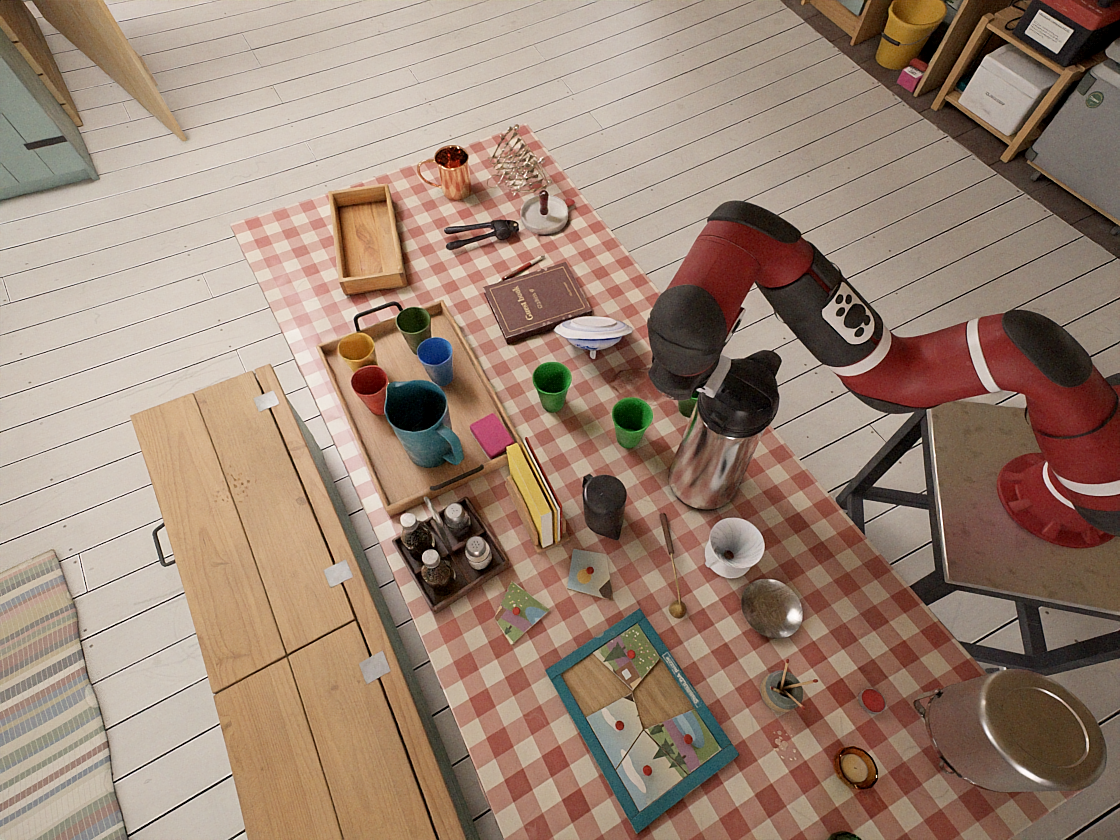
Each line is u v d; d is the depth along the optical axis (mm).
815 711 1194
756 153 3004
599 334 1458
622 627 1251
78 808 1803
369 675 1510
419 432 1265
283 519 1693
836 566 1318
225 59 3302
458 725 1184
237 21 3438
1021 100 2808
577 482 1406
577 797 1131
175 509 1709
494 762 1155
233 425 1826
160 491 1733
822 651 1242
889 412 1028
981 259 2687
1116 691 1937
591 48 3369
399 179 1852
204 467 1765
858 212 2823
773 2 3512
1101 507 1069
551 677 1209
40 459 2287
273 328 2550
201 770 1841
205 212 2835
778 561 1322
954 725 1043
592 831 1109
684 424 1474
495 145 1919
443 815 1384
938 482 1491
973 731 1001
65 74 3217
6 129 2638
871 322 906
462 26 3451
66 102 2982
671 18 3471
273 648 1543
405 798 1399
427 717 1714
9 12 2887
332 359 1556
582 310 1605
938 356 950
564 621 1266
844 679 1219
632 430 1460
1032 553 1416
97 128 3057
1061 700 992
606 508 1258
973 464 1512
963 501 1470
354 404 1496
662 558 1325
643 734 1165
